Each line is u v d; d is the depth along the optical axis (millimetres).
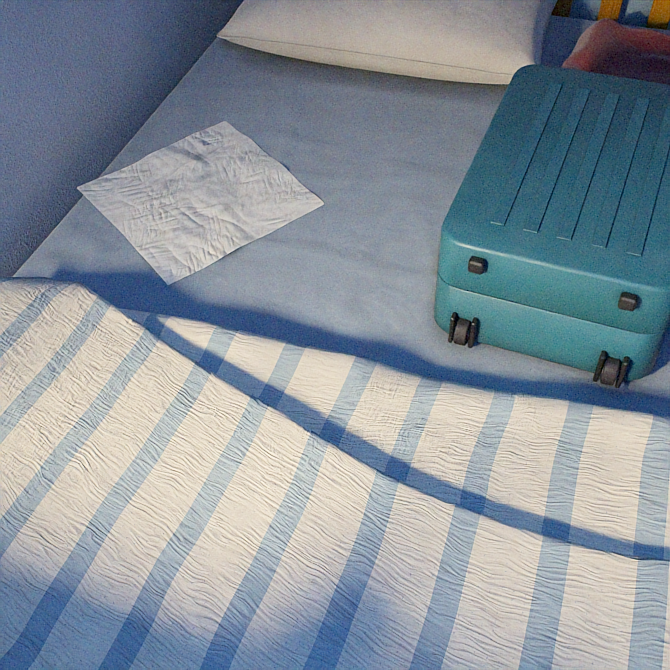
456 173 1732
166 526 1099
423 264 1558
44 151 1662
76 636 1009
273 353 1327
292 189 1704
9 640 1005
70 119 1716
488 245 1267
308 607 1024
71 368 1275
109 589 1045
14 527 1104
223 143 1807
